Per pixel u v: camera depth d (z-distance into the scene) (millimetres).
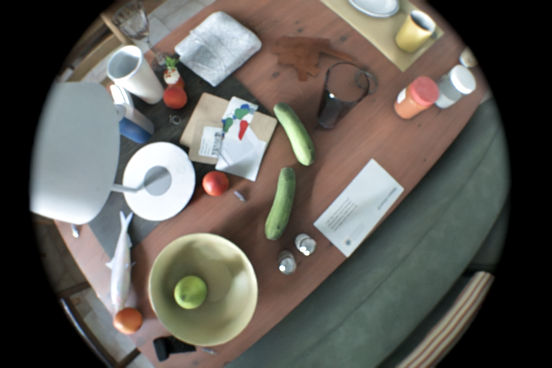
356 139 522
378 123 526
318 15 572
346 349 417
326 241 492
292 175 478
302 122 529
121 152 524
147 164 502
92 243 499
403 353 438
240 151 514
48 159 174
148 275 488
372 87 539
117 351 1147
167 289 450
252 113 526
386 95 536
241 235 497
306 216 500
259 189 510
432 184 583
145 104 540
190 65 539
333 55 543
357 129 525
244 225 499
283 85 543
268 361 480
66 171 192
